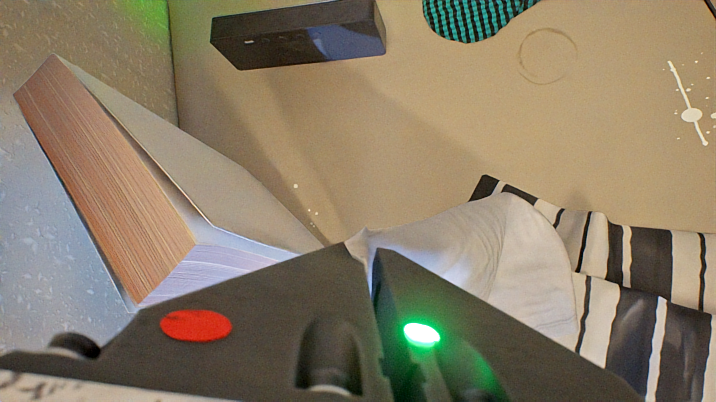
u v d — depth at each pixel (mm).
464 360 70
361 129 477
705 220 391
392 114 472
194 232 236
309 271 88
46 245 332
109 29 456
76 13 416
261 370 54
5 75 331
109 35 454
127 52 475
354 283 87
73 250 354
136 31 499
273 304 72
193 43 546
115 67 451
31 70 354
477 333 76
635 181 409
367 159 468
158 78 519
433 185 448
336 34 451
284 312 70
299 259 93
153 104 498
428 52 477
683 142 407
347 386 56
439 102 464
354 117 481
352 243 104
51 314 323
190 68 539
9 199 312
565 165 425
